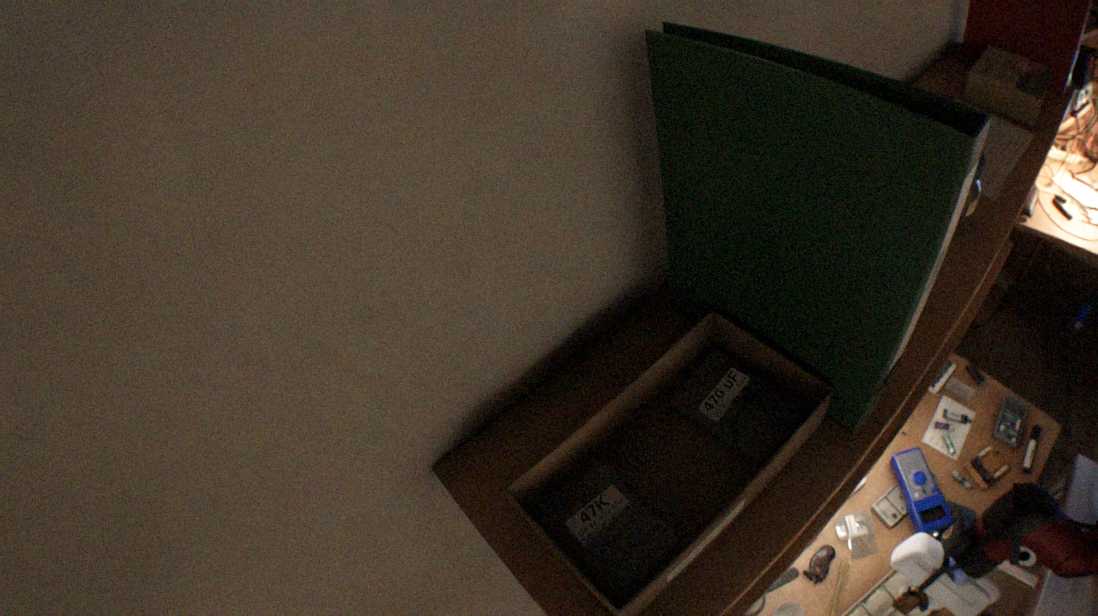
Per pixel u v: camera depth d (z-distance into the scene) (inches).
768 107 9.92
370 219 10.78
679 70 11.23
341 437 13.39
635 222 16.38
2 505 7.62
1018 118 21.58
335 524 14.98
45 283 6.89
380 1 8.40
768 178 11.18
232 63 7.40
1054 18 20.23
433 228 11.93
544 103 11.93
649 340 17.76
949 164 7.32
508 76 10.96
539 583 13.25
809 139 9.58
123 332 8.33
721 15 13.79
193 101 7.31
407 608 20.56
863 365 12.05
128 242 7.69
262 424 11.55
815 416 13.12
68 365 7.78
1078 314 68.59
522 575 13.48
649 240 17.33
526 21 10.43
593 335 18.17
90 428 8.59
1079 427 60.76
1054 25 20.49
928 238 8.53
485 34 10.06
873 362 11.68
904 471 37.87
